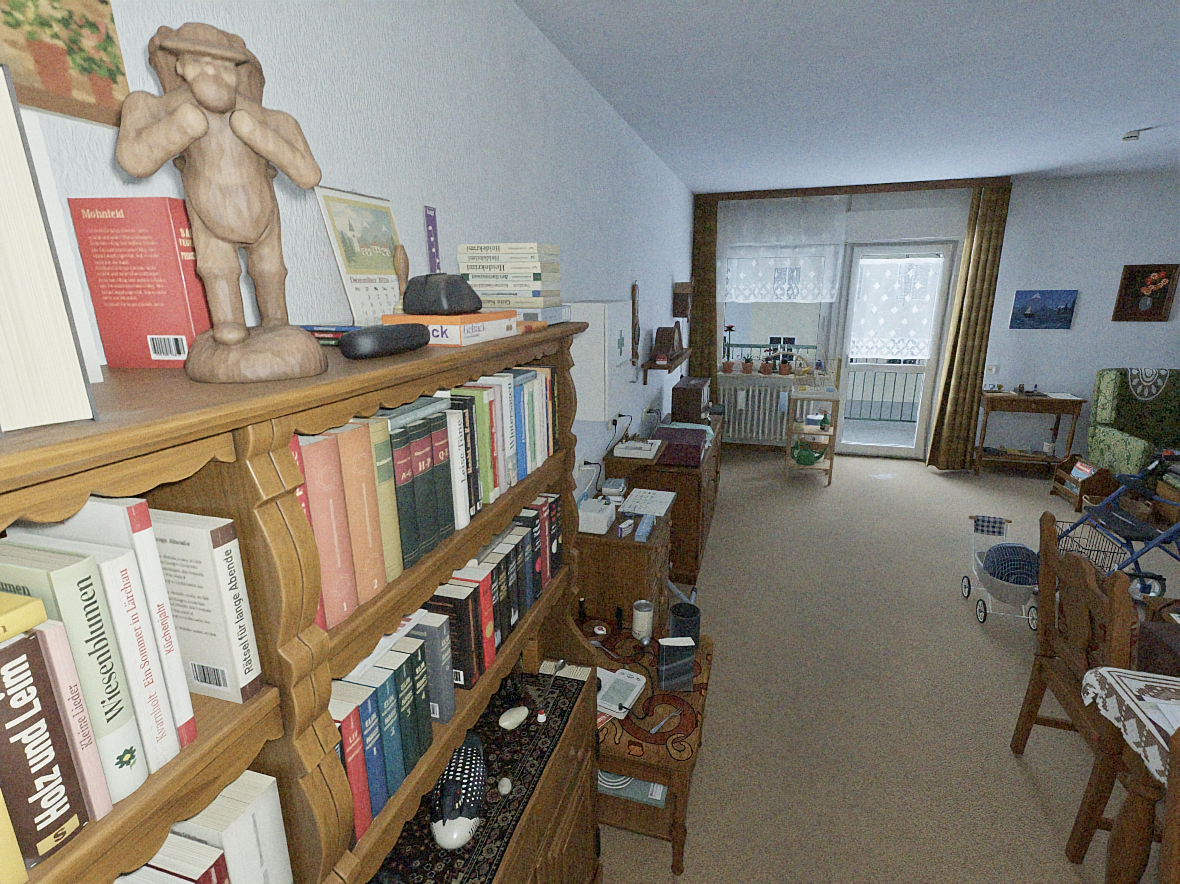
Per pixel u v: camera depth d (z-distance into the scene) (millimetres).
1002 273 5216
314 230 1009
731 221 5697
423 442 848
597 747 1617
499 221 1674
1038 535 4148
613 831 1952
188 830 582
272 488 551
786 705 2515
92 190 685
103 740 454
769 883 1786
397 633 889
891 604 3283
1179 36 2023
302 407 555
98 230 635
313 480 648
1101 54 2163
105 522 471
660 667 1895
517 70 1725
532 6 1704
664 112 2779
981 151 3775
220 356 561
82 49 651
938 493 4957
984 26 1893
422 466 850
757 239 5607
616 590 2354
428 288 864
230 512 557
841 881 1792
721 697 2564
